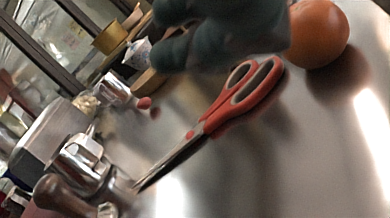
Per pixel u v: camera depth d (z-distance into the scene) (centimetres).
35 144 45.2
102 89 60.5
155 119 41.6
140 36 105.7
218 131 26.4
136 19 125.4
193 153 26.8
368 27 20.2
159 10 7.7
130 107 58.6
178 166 27.1
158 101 46.8
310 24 18.5
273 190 16.7
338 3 26.4
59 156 35.1
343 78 18.8
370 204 11.4
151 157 33.1
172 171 27.2
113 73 62.4
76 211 26.1
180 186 24.4
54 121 52.2
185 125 32.6
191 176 24.3
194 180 23.5
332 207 12.9
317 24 18.2
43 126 49.2
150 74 52.8
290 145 18.3
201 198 21.1
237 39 5.0
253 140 21.7
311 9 18.6
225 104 26.7
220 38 5.7
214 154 24.2
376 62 17.2
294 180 16.0
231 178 20.3
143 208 26.1
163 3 7.6
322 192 14.0
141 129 43.1
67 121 55.3
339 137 15.6
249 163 20.1
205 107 32.1
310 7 18.8
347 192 12.8
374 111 14.8
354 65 18.7
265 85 24.2
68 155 35.9
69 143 34.6
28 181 47.5
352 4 24.3
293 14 19.8
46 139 48.0
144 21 120.4
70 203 25.8
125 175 35.0
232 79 30.2
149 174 28.7
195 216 20.1
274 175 17.5
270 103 23.4
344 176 13.6
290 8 20.9
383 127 13.6
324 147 16.0
